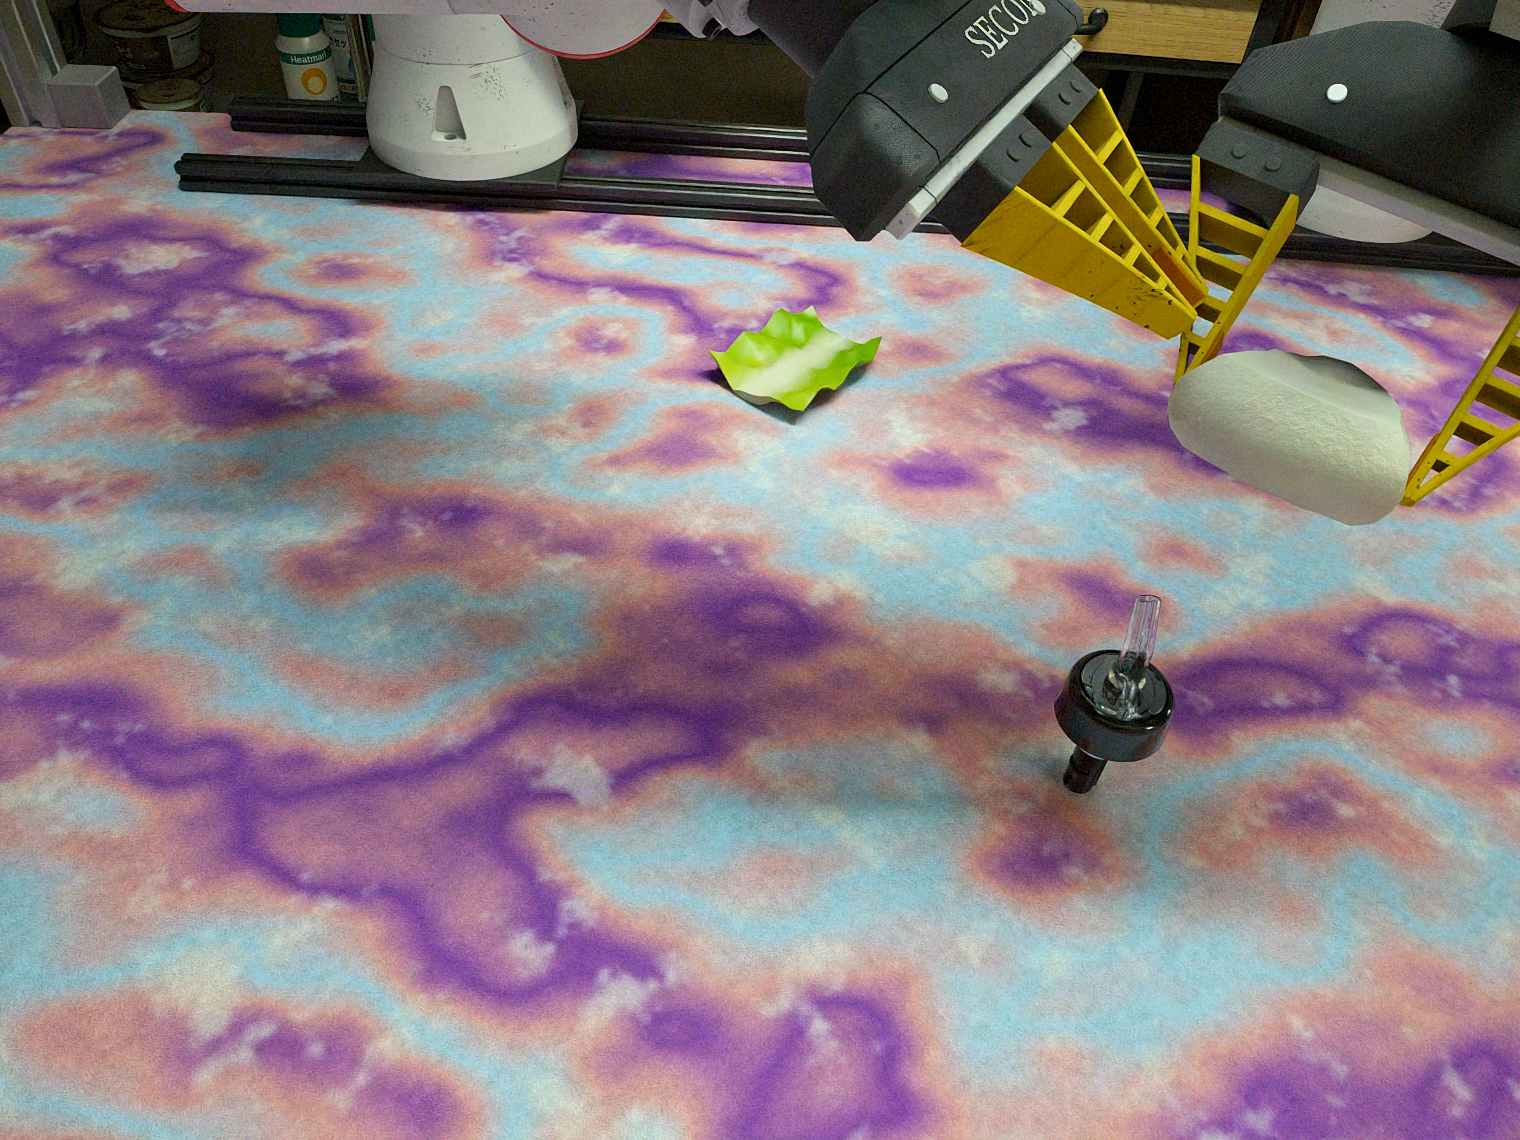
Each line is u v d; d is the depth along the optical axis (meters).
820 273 0.732
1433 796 0.462
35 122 0.835
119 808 0.424
